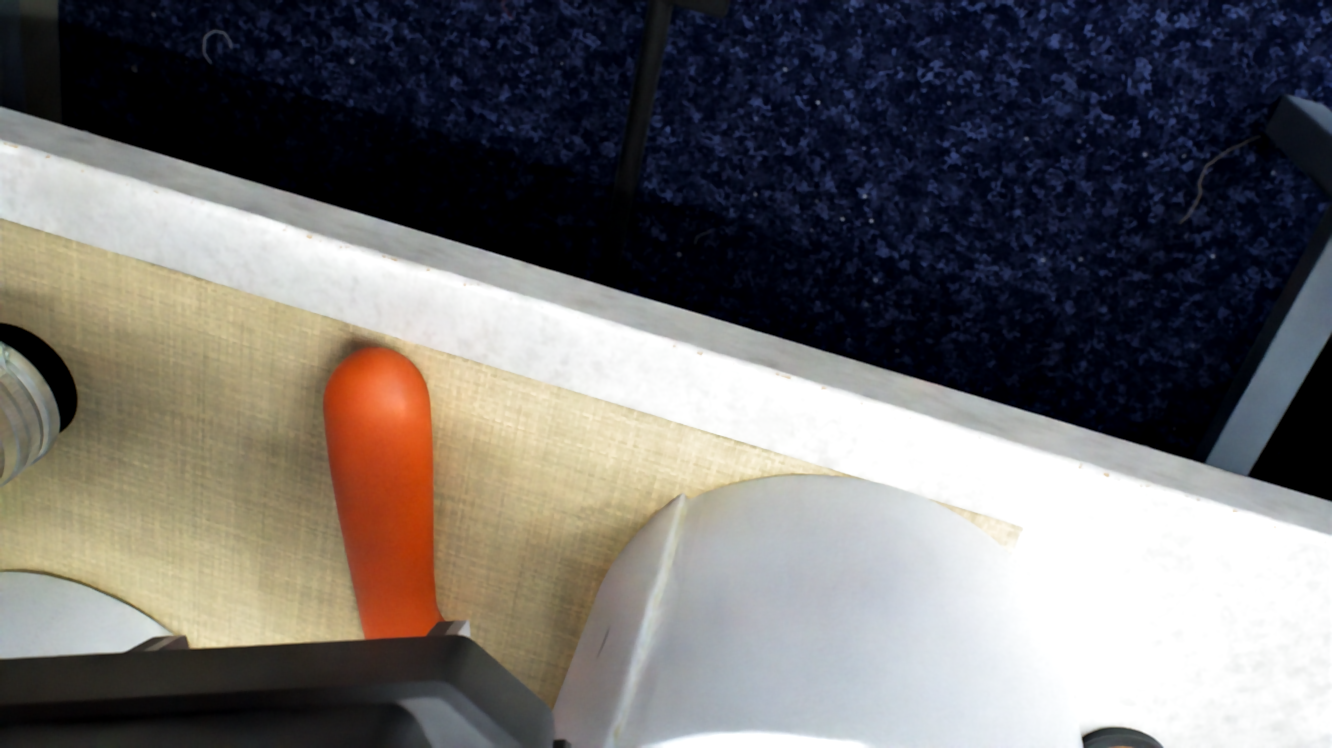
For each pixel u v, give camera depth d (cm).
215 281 34.0
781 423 32.6
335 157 127.4
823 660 25.8
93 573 40.5
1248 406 96.4
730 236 122.9
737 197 120.8
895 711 24.6
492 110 121.4
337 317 33.7
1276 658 33.1
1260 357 94.8
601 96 118.5
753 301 125.9
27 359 35.1
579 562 36.1
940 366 125.2
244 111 126.9
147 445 37.3
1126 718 35.0
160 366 35.6
